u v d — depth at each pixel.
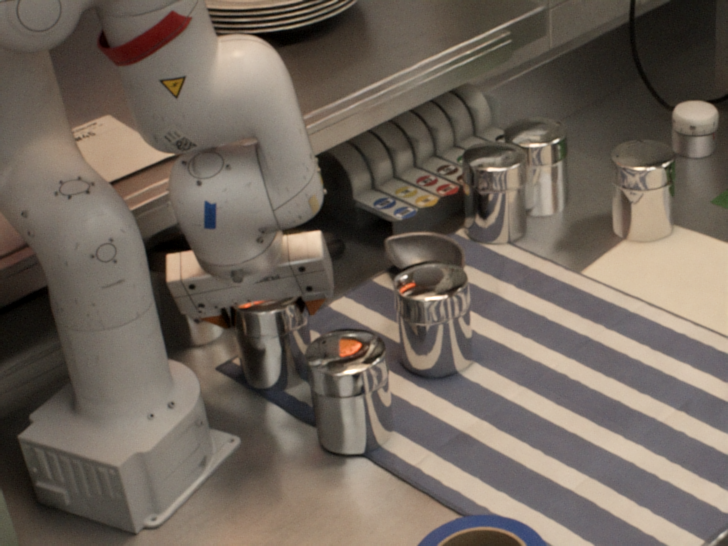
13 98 1.170
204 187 1.182
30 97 1.179
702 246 1.606
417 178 1.665
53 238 1.127
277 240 1.263
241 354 1.379
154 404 1.235
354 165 1.621
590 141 2.014
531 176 1.628
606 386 1.397
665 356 1.436
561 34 2.050
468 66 1.596
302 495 1.272
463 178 1.586
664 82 2.166
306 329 1.382
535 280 1.550
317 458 1.312
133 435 1.220
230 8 1.556
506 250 1.599
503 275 1.558
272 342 1.357
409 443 1.327
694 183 1.916
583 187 1.715
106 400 1.213
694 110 1.952
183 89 1.117
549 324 1.482
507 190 1.572
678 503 1.260
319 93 1.500
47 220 1.129
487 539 1.203
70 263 1.132
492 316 1.495
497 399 1.381
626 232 1.611
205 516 1.250
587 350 1.444
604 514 1.249
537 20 1.684
